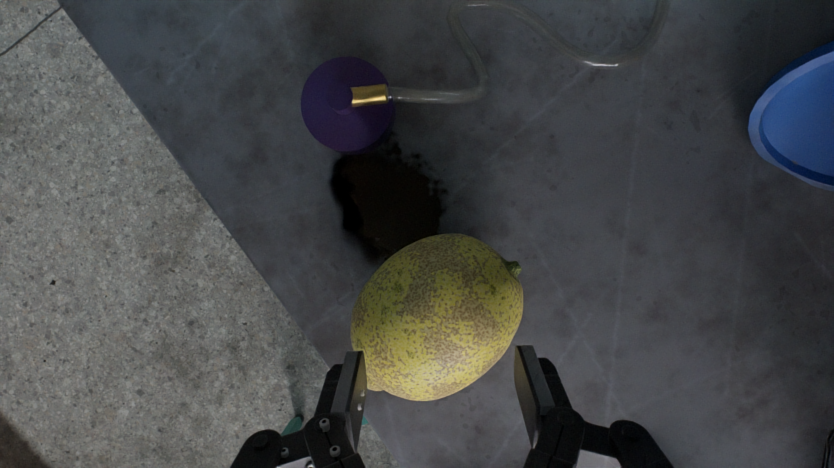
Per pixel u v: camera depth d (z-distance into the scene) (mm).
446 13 257
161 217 1199
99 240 1211
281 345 1205
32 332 1236
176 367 1223
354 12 259
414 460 274
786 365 260
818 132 246
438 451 273
